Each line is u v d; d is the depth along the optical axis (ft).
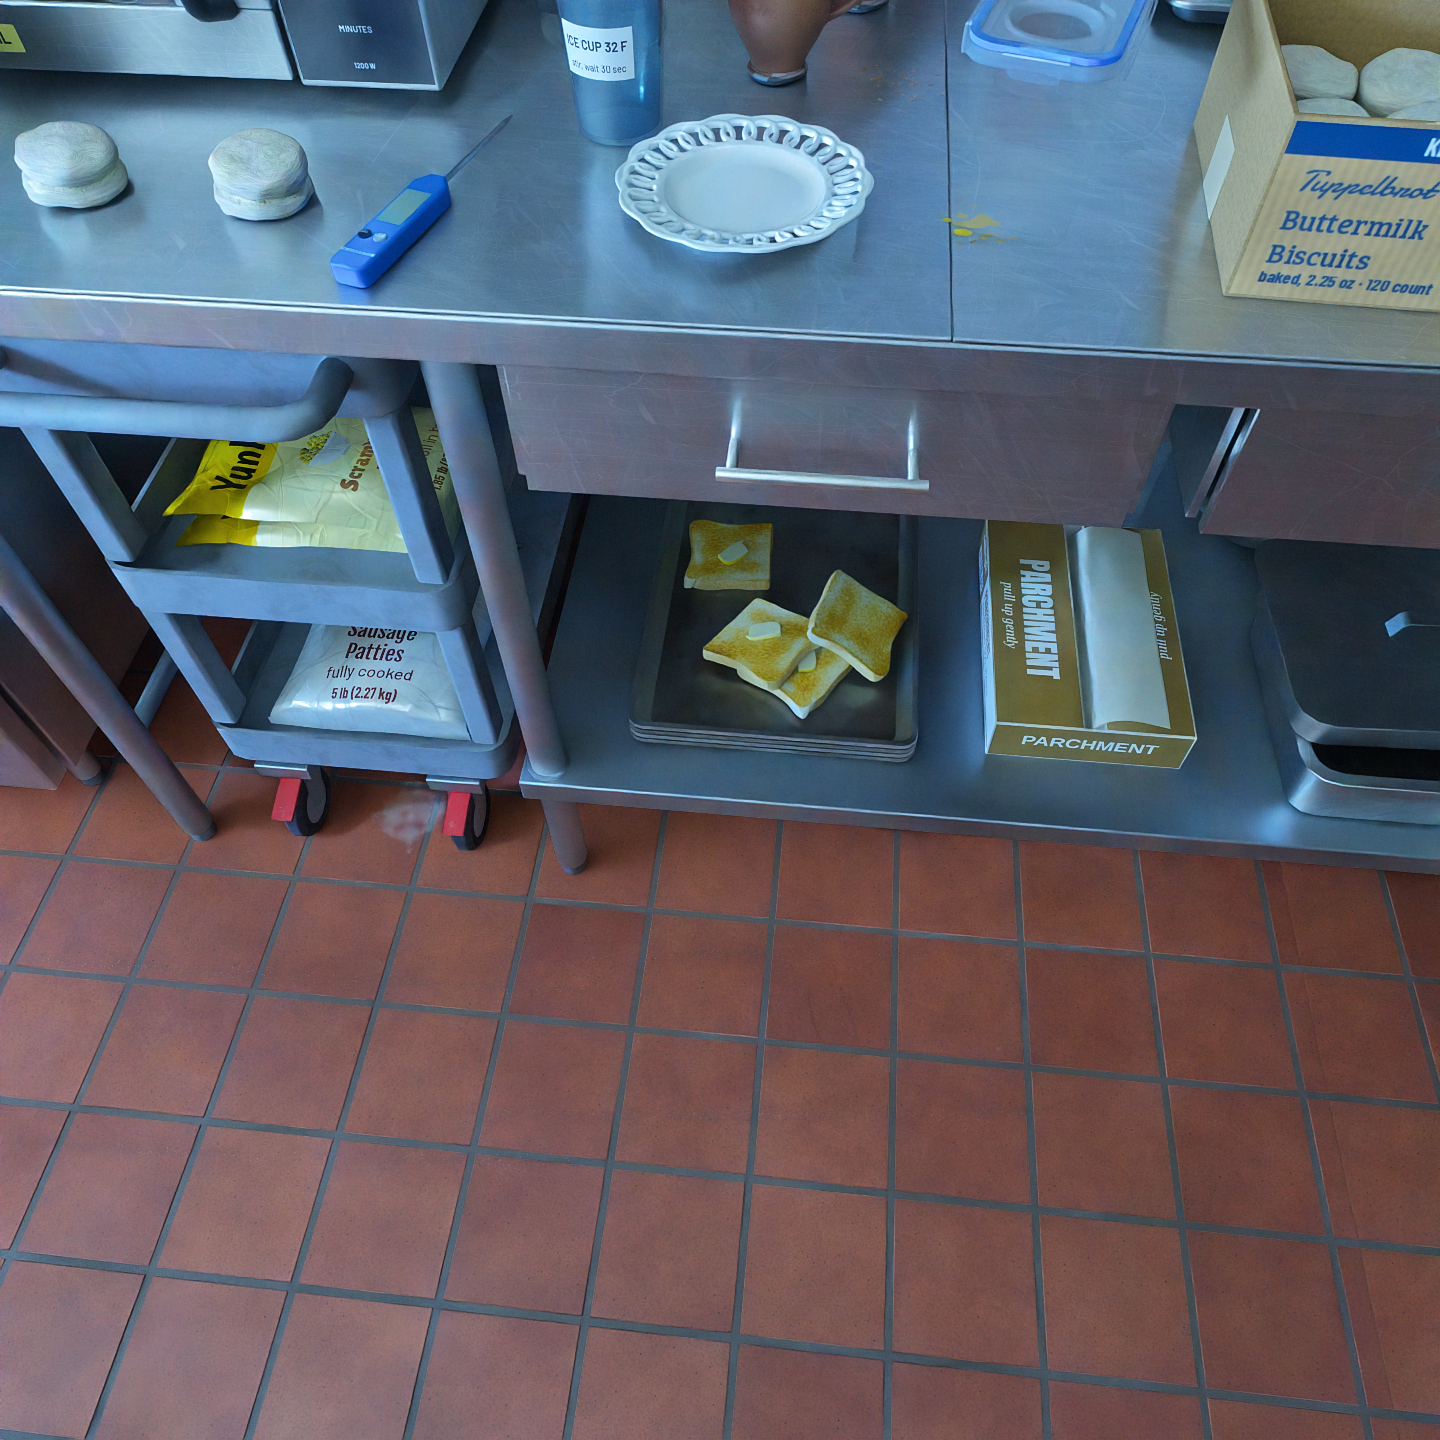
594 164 2.708
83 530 4.730
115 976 4.639
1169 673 4.217
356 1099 4.330
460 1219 4.077
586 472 2.768
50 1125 4.283
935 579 4.784
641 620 4.664
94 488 3.504
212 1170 4.181
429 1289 3.939
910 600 4.519
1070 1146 4.203
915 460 2.578
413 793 5.144
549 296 2.393
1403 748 4.251
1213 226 2.503
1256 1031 4.455
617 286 2.412
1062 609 4.408
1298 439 2.473
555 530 5.345
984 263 2.450
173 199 2.633
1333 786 3.877
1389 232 2.210
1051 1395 3.735
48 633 3.817
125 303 2.436
